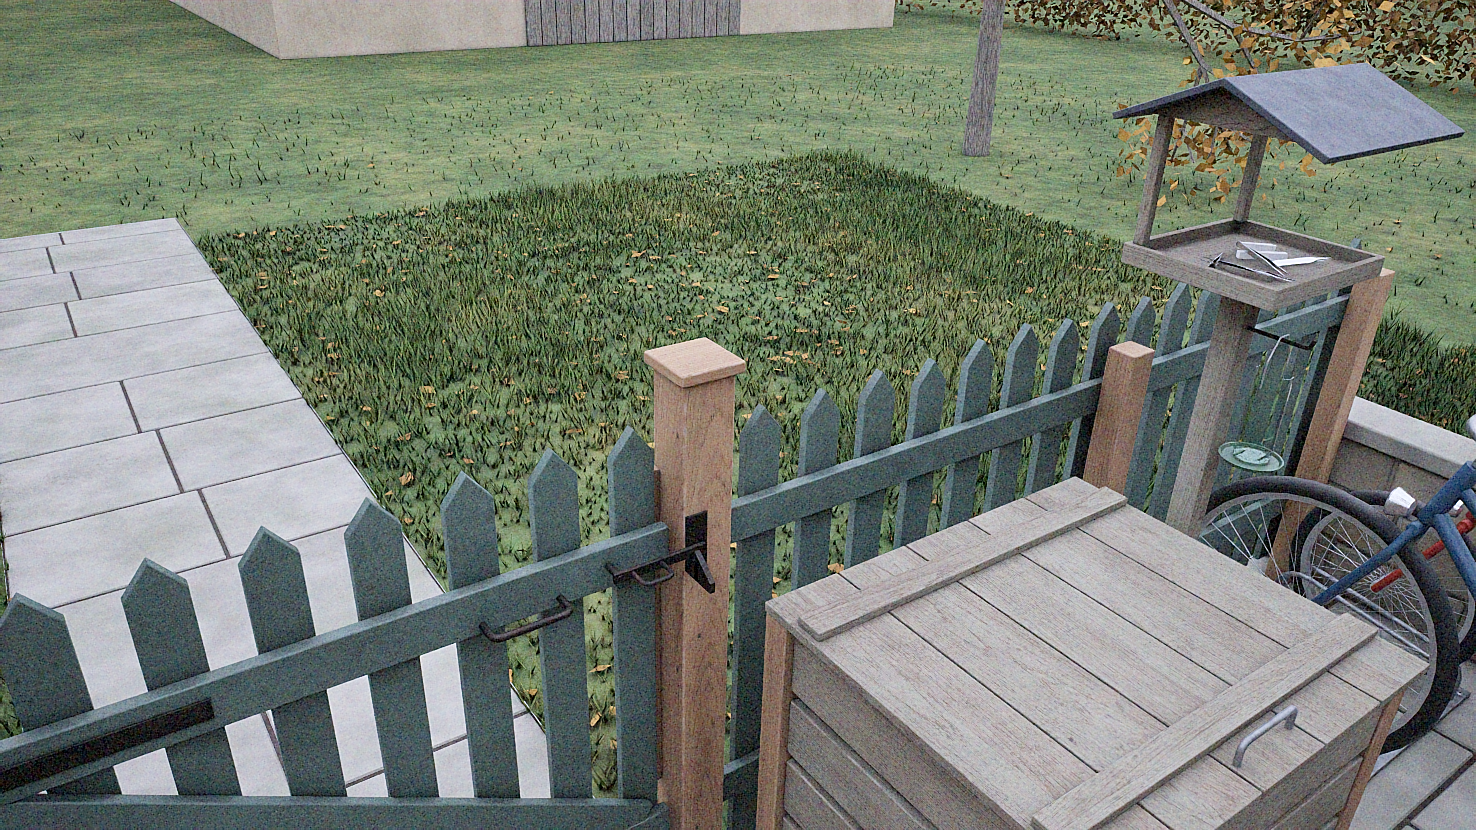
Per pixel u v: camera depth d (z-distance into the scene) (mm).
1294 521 2939
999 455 2080
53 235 5615
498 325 4549
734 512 1674
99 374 4066
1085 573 1656
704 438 1543
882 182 7179
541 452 3563
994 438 2008
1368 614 2654
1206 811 1224
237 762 2300
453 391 3900
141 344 4339
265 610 1293
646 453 1550
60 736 1182
